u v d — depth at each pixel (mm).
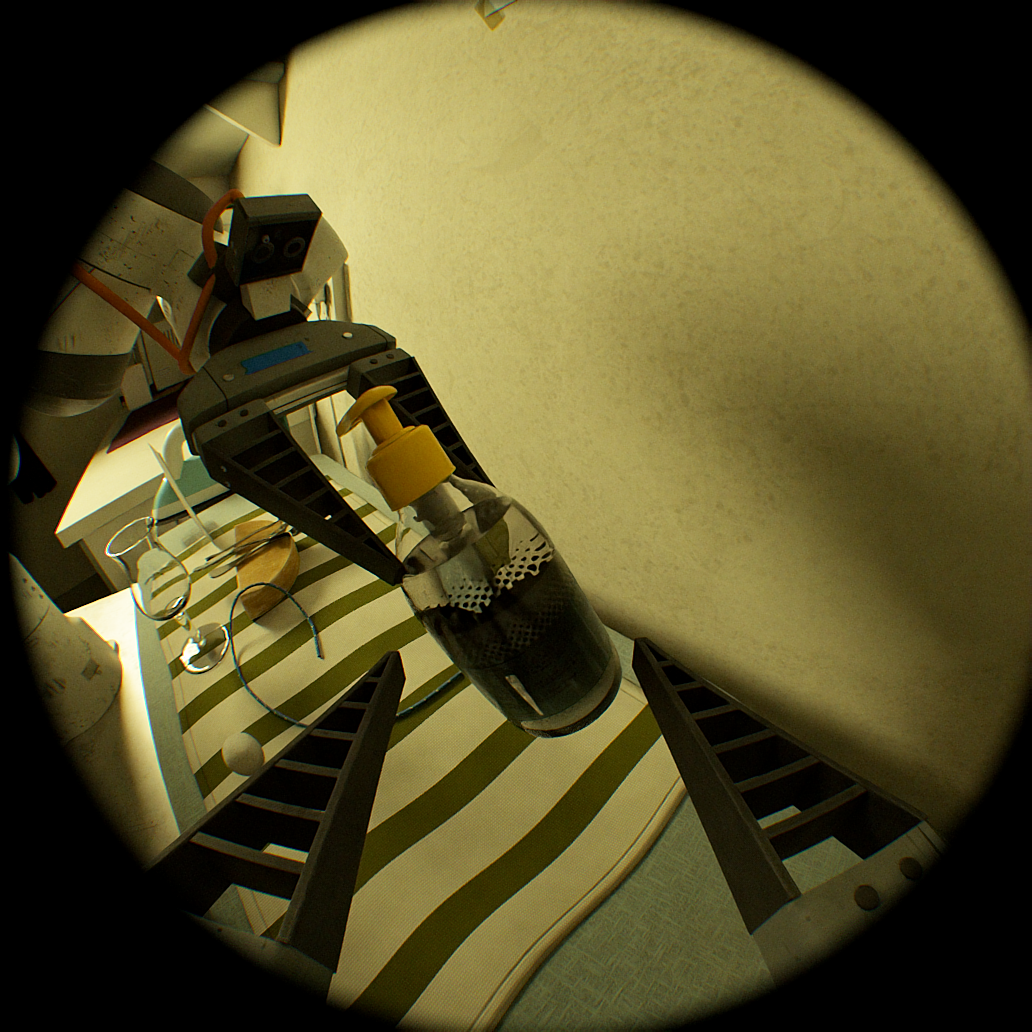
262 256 127
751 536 287
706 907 127
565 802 192
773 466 251
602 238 248
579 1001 91
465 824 178
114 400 1266
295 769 65
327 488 139
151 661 229
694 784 74
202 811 145
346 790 63
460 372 418
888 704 238
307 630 290
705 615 352
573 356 321
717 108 139
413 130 277
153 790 205
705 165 170
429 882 145
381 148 314
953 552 168
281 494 127
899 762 241
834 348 184
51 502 1074
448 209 314
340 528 132
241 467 124
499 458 442
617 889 144
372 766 80
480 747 223
